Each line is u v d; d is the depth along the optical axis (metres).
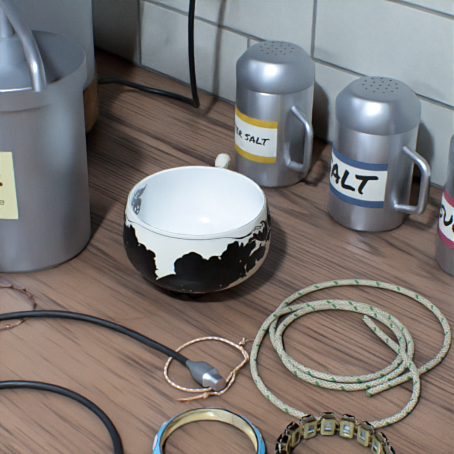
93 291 0.781
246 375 0.703
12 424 0.660
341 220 0.861
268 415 0.670
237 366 0.704
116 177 0.927
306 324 0.752
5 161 0.746
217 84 1.059
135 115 1.032
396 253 0.832
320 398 0.685
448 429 0.662
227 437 0.653
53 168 0.764
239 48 1.018
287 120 0.881
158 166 0.945
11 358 0.714
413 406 0.675
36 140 0.744
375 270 0.811
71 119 0.761
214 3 1.018
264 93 0.869
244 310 0.765
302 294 0.778
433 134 0.900
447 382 0.701
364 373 0.707
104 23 1.143
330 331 0.745
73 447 0.643
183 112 1.039
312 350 0.727
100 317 0.755
